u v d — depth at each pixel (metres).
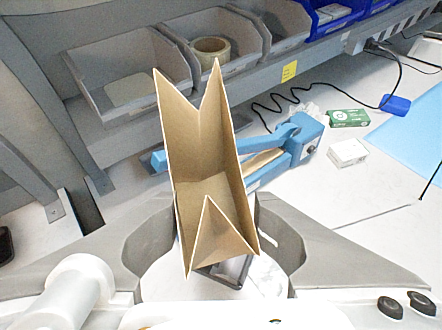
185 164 0.296
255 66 0.640
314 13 0.650
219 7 0.633
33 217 0.642
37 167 0.628
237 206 0.331
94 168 0.683
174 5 0.586
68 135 0.583
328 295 0.074
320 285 0.077
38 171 0.623
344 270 0.084
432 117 0.859
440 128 0.824
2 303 0.072
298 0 0.667
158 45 0.575
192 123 0.181
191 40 0.655
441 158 0.742
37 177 0.599
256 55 0.589
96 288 0.066
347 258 0.090
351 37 0.769
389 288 0.077
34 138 0.582
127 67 0.597
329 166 0.733
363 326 0.067
